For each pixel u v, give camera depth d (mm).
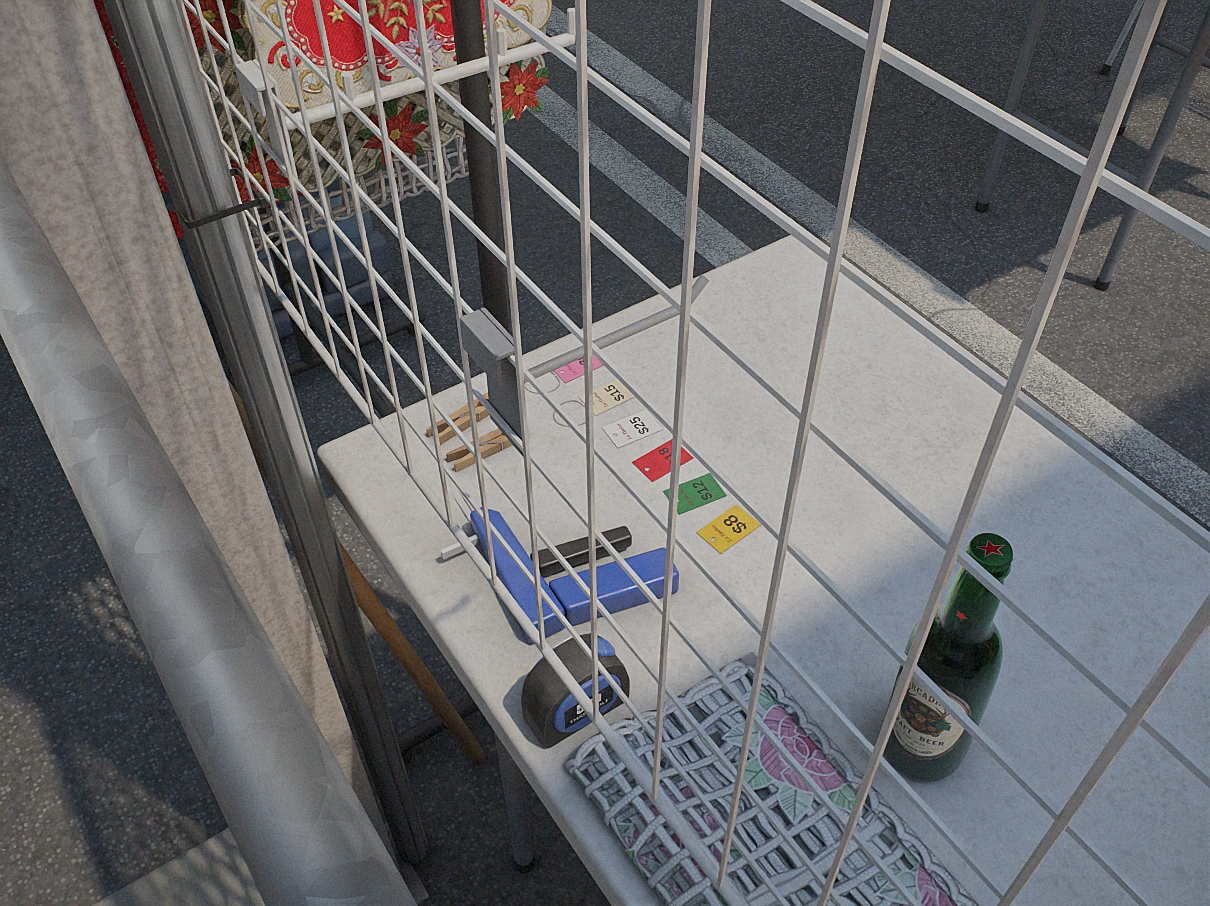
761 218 2435
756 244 2372
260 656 338
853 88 2804
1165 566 867
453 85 1162
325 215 581
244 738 315
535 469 939
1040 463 940
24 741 1595
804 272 1116
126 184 636
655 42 2971
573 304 2242
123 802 1531
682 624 833
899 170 2556
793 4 220
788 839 412
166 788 1545
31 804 1530
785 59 2905
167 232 669
